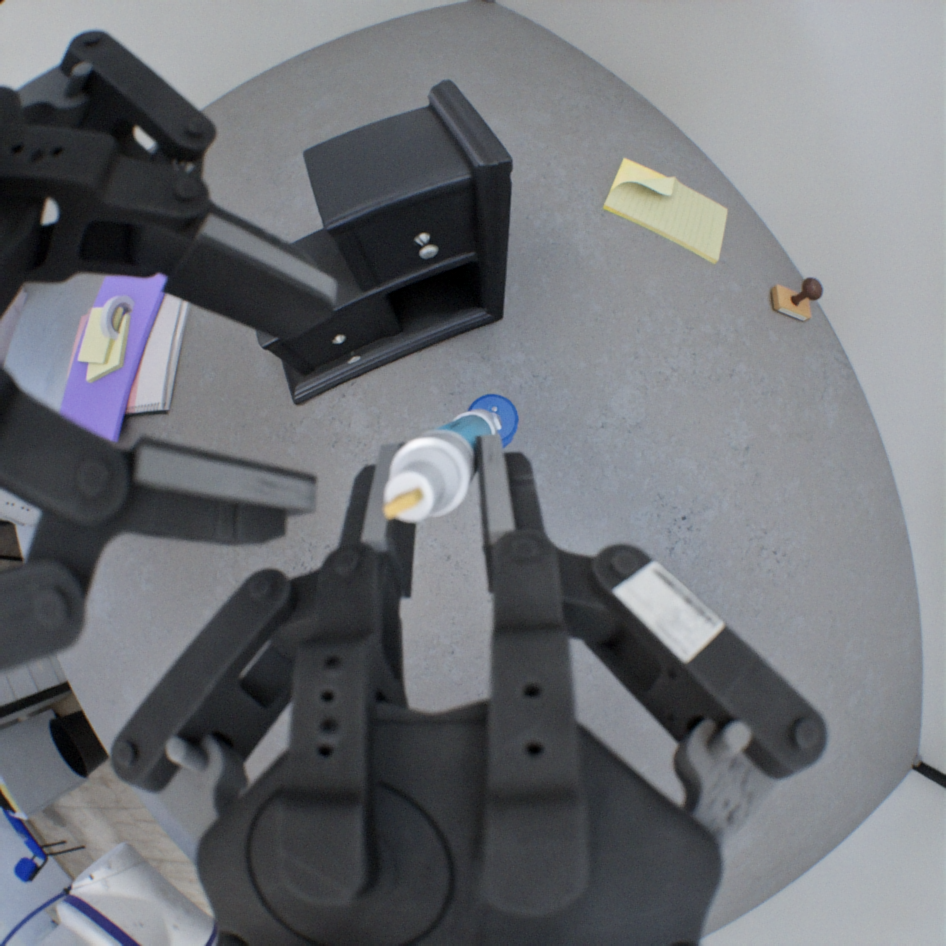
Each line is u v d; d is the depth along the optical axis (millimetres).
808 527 410
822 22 105
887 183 203
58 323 455
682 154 441
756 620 406
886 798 364
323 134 455
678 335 426
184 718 56
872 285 314
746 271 429
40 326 458
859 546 405
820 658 399
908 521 396
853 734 386
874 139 178
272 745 410
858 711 389
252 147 459
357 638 66
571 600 79
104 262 55
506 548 84
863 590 401
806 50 160
